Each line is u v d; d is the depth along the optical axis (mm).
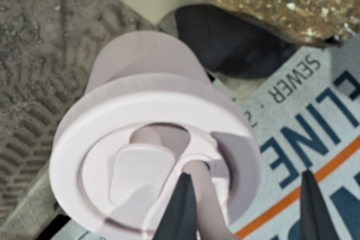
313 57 391
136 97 91
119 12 883
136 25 933
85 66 1056
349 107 346
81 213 140
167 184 123
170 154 95
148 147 93
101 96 98
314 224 57
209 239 89
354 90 332
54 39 940
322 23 114
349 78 336
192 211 86
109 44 148
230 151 99
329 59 364
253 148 95
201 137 101
